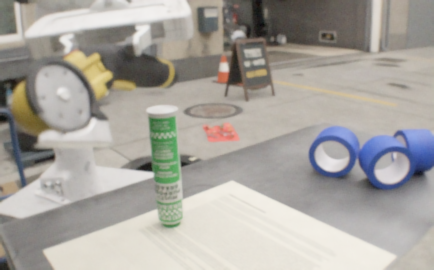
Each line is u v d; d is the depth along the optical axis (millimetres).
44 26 430
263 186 853
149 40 425
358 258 589
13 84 4664
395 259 579
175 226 697
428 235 541
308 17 11897
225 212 748
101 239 660
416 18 11554
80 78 329
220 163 984
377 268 561
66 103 306
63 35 420
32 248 627
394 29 10743
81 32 425
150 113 614
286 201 784
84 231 685
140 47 408
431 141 838
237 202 785
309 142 1118
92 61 359
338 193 809
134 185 870
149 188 855
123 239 661
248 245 639
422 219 687
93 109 329
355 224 688
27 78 276
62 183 1072
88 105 328
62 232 680
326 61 8558
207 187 855
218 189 844
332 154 1023
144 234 676
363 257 591
